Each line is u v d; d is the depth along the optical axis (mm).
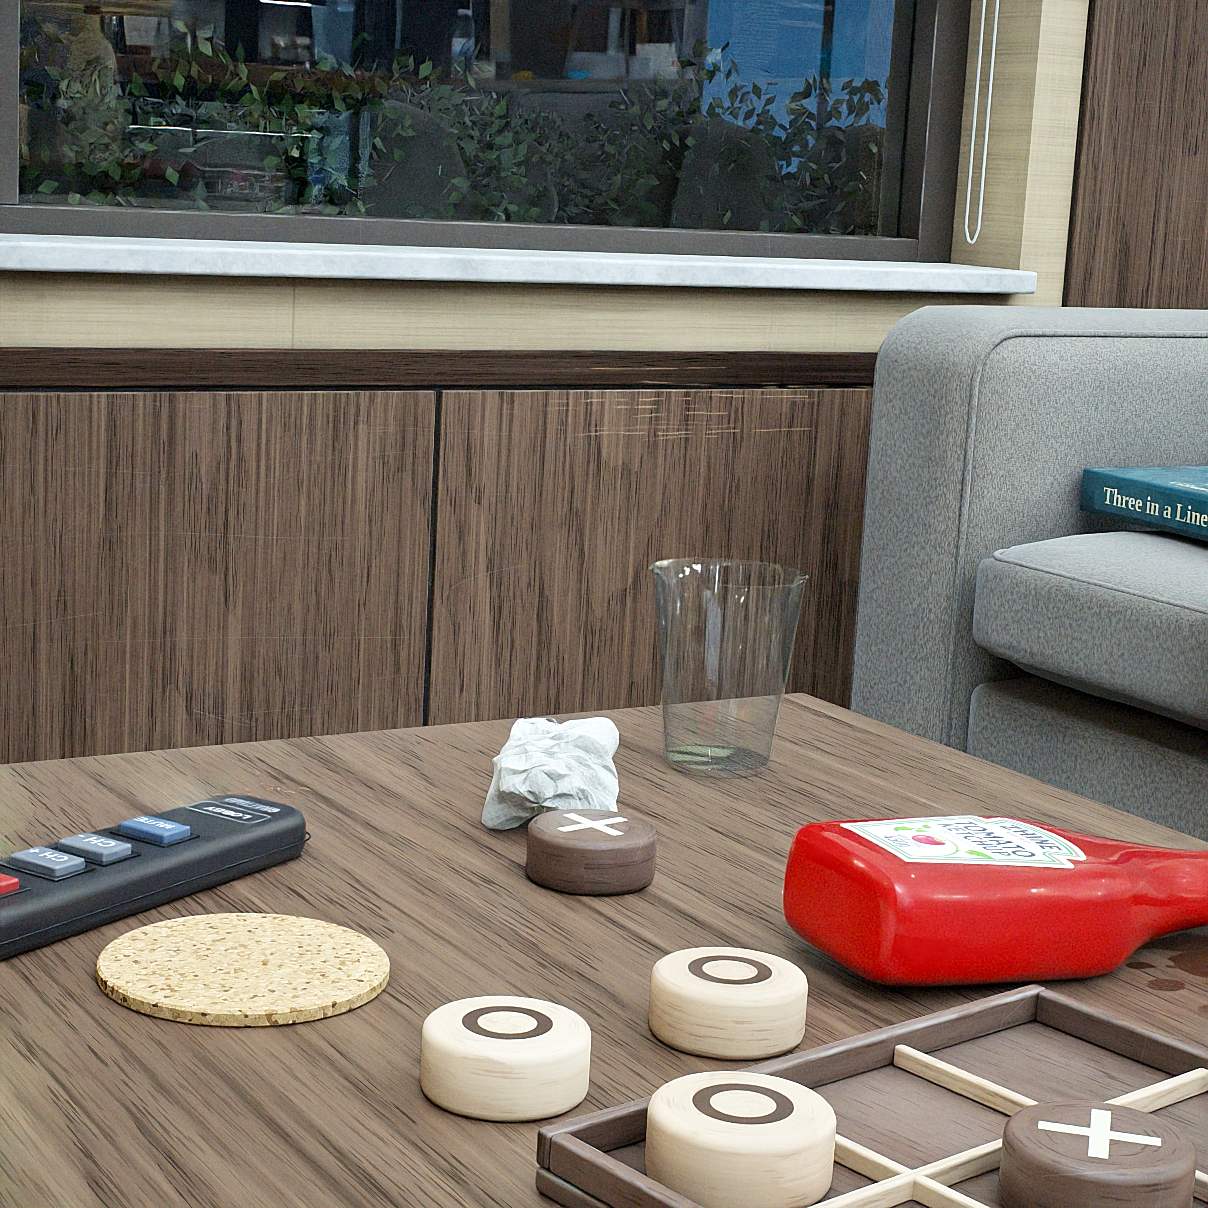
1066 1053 746
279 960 797
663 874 938
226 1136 668
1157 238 2373
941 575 1934
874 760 1141
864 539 2021
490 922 868
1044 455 1932
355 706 1986
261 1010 751
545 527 2053
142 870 851
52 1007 759
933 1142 671
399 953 829
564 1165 631
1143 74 2322
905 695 1972
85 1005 763
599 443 2066
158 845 875
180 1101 690
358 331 1930
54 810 981
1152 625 1705
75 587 1835
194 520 1877
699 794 1062
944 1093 707
